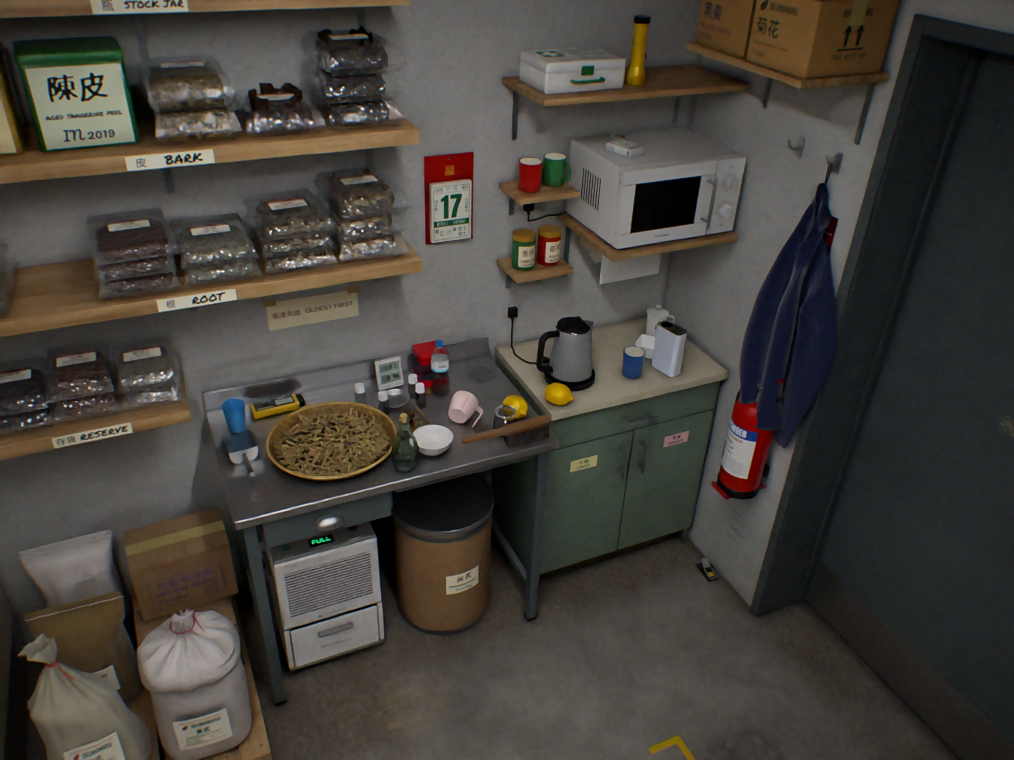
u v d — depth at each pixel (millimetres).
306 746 2684
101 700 2288
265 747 2537
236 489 2427
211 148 2037
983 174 2232
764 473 2971
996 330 2288
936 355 2483
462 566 2917
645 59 2783
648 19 2468
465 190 2724
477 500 2938
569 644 3065
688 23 2782
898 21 2130
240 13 2211
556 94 2440
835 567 3074
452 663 2976
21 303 2126
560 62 2402
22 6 1771
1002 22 1886
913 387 2584
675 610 3221
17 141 1924
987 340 2319
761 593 3144
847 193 2394
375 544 2734
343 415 2722
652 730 2777
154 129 2147
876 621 2934
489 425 2740
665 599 3267
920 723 2836
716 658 3035
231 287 2243
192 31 2185
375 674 2925
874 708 2880
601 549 3308
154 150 2004
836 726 2815
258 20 2237
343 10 2313
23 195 2216
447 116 2596
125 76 1957
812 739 2770
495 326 3089
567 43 2639
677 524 3436
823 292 2511
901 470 2694
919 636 2766
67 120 1944
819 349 2571
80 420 2333
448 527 2816
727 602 3265
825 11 2007
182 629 2319
